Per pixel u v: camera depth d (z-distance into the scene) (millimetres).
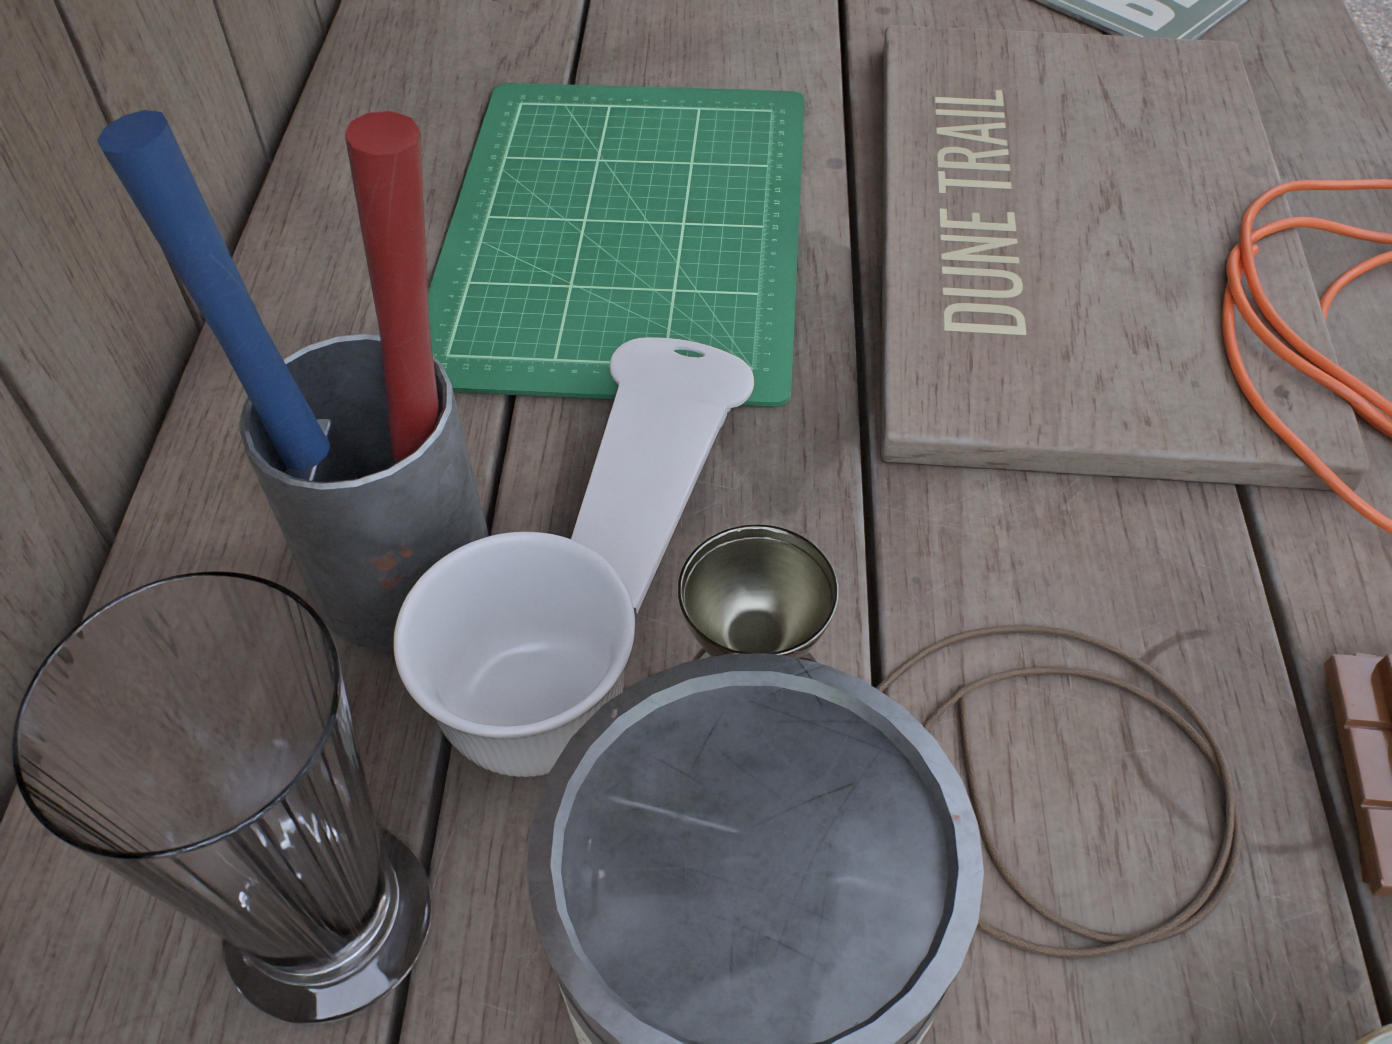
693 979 284
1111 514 513
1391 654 442
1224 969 398
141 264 558
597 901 296
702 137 672
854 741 321
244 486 531
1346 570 493
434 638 431
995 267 581
